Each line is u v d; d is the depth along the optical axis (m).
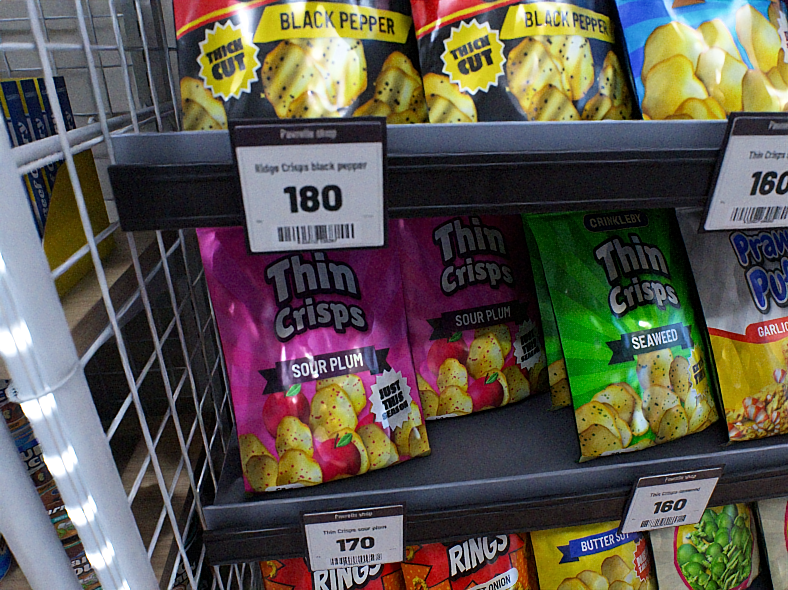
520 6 0.298
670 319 0.446
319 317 0.411
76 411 0.228
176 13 0.293
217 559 0.382
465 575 0.522
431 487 0.394
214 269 0.412
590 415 0.434
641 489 0.399
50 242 0.392
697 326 0.469
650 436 0.435
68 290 0.414
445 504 0.403
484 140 0.282
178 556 0.372
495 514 0.395
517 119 0.305
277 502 0.382
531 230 0.447
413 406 0.444
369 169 0.265
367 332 0.421
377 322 0.428
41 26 0.611
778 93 0.324
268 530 0.375
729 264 0.455
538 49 0.302
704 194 0.299
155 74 0.532
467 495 0.402
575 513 0.408
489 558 0.533
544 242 0.444
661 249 0.463
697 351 0.458
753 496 0.430
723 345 0.450
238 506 0.379
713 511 0.564
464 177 0.277
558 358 0.495
